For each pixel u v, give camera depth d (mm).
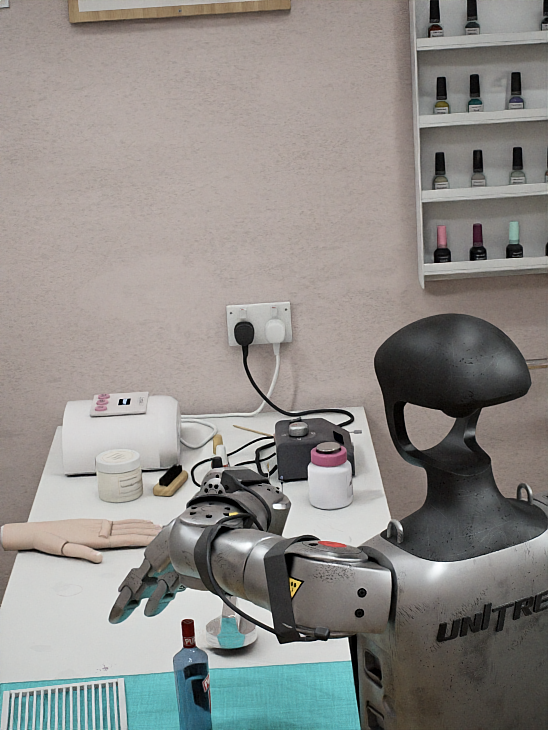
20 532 2392
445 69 2775
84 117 2789
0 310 2886
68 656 2069
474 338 1390
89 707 1936
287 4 2725
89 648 2087
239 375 2932
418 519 1455
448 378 1375
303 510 2492
